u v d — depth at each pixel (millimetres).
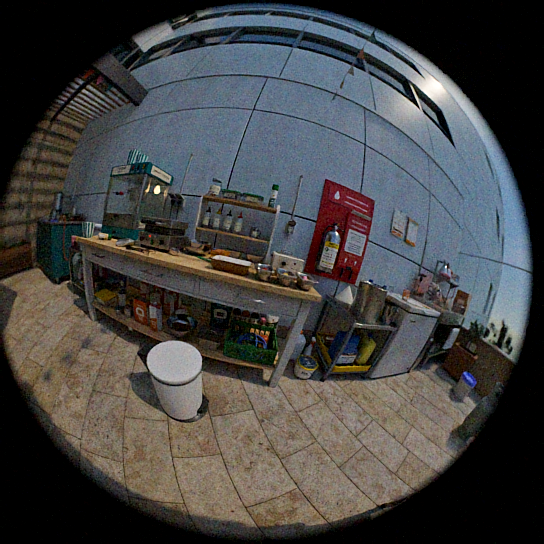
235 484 251
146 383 674
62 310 700
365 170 1230
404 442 330
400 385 944
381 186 1261
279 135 1174
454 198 1166
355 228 1338
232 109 1082
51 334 417
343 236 1370
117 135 1034
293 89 989
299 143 1192
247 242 1420
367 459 327
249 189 1310
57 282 906
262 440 542
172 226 871
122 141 1078
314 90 976
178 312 1270
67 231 967
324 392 956
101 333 831
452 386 614
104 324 938
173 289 800
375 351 1145
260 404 802
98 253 748
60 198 945
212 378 928
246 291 799
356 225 1331
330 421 684
